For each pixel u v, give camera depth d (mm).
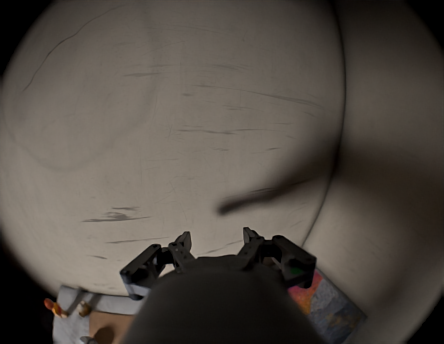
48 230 100
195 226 231
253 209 270
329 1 132
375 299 128
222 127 188
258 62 169
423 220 80
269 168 247
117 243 181
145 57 114
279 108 211
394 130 160
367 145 241
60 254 120
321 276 341
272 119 214
